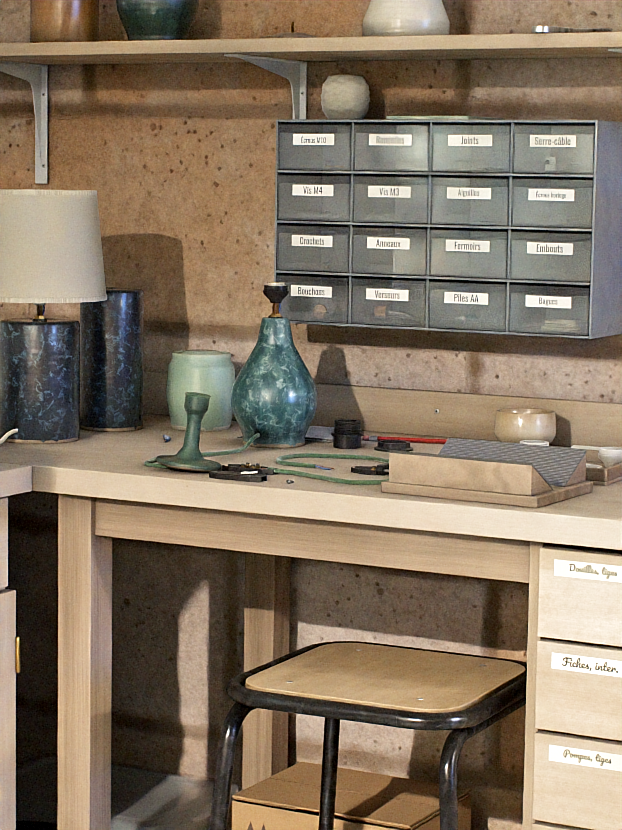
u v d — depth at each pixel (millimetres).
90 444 3173
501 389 3302
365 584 3444
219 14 3478
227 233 3508
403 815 3154
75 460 2995
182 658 3621
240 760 3585
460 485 2679
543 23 3215
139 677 3665
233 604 3566
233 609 3567
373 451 3144
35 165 3664
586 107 3197
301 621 3505
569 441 3231
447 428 3325
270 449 3148
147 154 3567
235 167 3489
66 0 3395
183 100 3527
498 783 3365
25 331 3149
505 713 2730
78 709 2978
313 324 3450
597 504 2664
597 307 3074
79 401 3219
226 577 3567
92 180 3623
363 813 3161
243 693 2687
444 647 3386
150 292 3588
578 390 3241
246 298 3501
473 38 2996
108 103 3597
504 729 3354
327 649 2918
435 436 3337
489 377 3310
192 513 2872
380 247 3203
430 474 2700
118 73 3581
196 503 2821
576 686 2601
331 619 3477
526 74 3234
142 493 2859
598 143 3034
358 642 2974
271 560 3413
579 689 2600
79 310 3659
